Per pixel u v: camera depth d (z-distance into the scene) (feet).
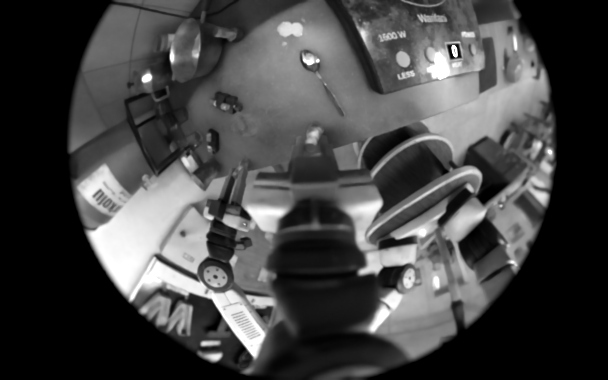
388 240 1.032
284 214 0.269
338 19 0.492
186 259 0.758
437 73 0.362
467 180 0.614
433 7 0.187
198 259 0.941
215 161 1.205
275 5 0.468
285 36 0.582
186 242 0.948
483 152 2.071
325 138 0.694
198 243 1.133
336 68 0.649
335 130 0.835
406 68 0.405
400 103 0.668
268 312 1.143
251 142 0.994
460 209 0.518
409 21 0.282
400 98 0.654
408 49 0.358
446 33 0.234
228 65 0.701
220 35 0.441
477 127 2.411
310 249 0.173
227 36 0.492
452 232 0.491
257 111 0.852
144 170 0.588
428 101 0.607
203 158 1.282
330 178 0.282
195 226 1.265
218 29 0.396
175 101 0.930
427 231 0.865
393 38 0.353
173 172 1.410
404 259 0.732
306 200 0.290
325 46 0.593
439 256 7.363
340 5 0.336
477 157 2.352
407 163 1.471
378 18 0.320
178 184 1.440
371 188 0.327
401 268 0.671
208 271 0.299
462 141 2.942
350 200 0.299
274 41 0.604
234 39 0.552
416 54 0.357
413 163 1.455
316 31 0.551
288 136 0.911
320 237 0.197
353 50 0.578
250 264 1.931
